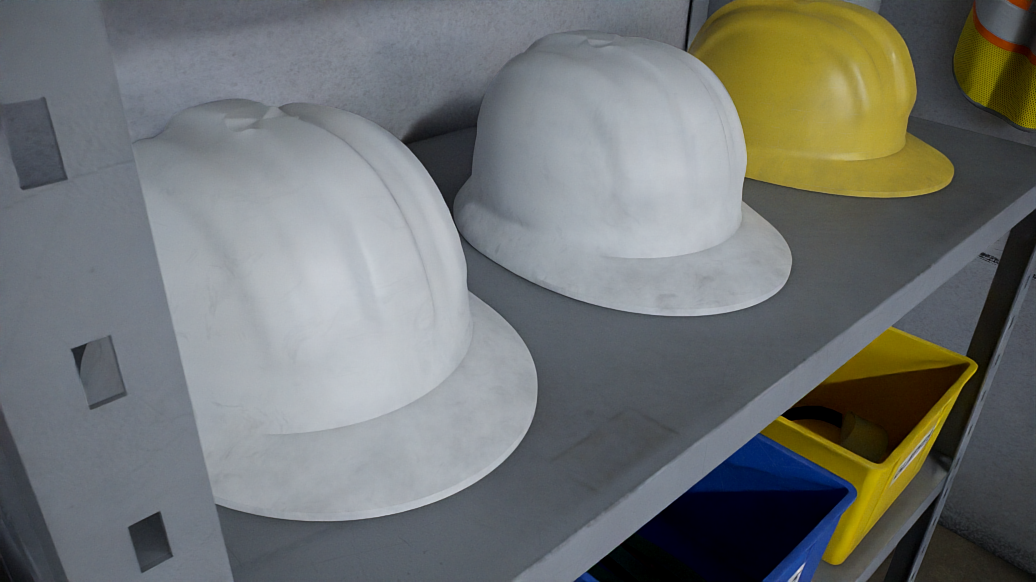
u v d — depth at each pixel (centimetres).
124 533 19.1
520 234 56.8
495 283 55.3
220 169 37.2
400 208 39.3
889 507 93.2
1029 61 121.3
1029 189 72.3
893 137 72.4
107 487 18.3
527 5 83.8
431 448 38.5
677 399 44.5
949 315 150.5
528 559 34.6
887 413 99.8
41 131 56.6
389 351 38.2
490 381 42.8
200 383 37.3
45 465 17.1
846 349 52.4
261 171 37.5
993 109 127.9
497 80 60.0
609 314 52.1
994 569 156.8
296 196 36.8
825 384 104.7
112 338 17.1
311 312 36.0
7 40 13.7
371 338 37.7
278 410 37.5
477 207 60.7
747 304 52.9
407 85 77.1
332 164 37.6
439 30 77.3
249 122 40.8
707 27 79.2
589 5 90.2
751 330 50.8
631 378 46.1
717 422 42.9
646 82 53.3
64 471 17.4
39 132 56.5
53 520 17.7
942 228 64.7
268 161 38.1
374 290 36.9
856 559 86.4
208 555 21.2
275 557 34.4
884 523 91.0
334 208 36.5
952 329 151.0
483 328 46.7
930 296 151.9
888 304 55.1
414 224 39.7
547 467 39.6
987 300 91.4
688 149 52.5
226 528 35.7
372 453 37.7
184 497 19.9
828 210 67.2
